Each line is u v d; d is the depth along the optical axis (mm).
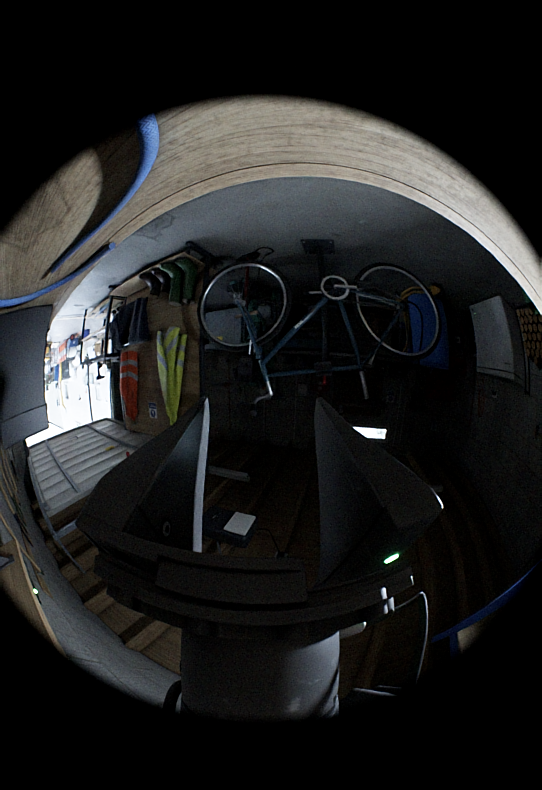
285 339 1237
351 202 538
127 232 84
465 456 1880
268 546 1543
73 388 6842
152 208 65
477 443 1558
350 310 2737
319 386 3172
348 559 55
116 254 926
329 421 84
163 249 1154
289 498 2289
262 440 3894
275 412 3710
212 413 4117
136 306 1569
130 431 2660
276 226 1006
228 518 1214
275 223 964
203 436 97
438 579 535
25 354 94
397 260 1093
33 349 111
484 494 1007
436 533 1154
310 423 3553
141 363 1865
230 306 3441
